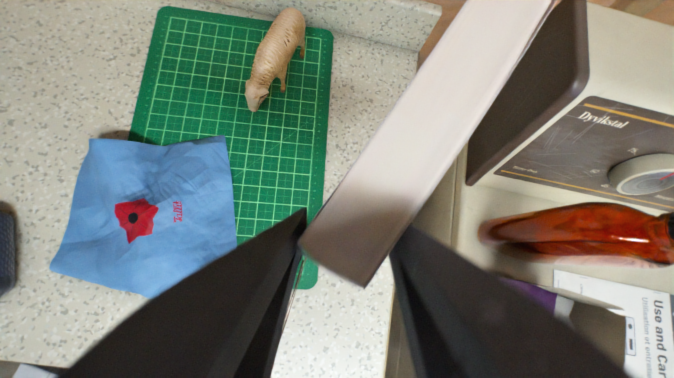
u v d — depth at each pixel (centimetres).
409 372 47.4
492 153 36.6
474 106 8.8
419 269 7.4
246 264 6.7
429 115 8.7
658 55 28.7
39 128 41.8
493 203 42.0
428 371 7.2
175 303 5.3
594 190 40.1
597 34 28.2
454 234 41.9
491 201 42.1
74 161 41.5
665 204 40.9
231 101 46.4
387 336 42.4
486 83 8.9
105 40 46.0
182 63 46.7
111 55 45.6
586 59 26.7
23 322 36.6
